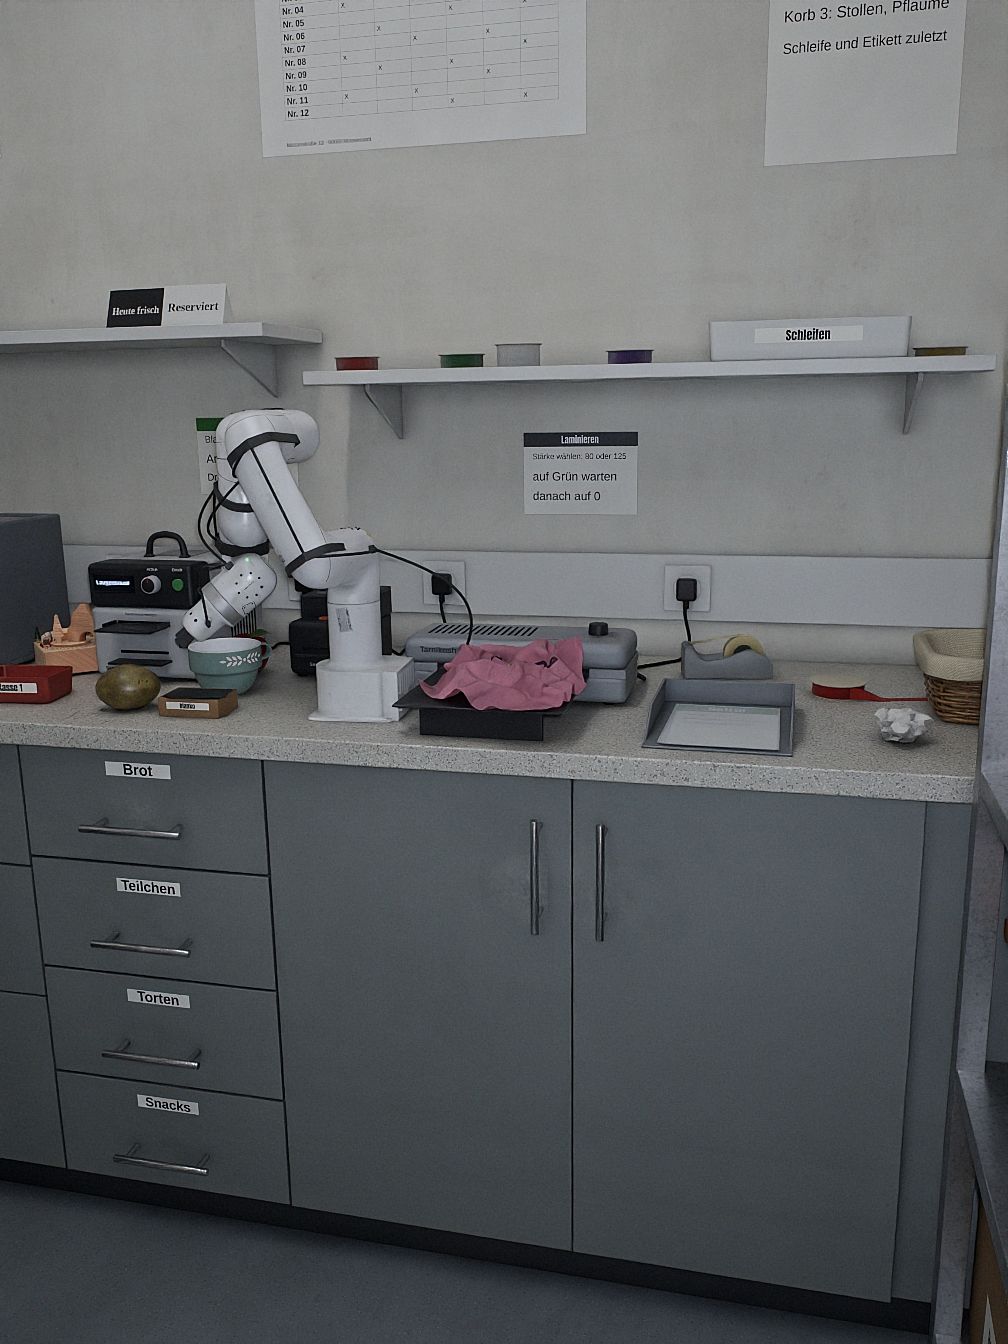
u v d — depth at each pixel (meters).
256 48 2.067
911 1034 1.567
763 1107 1.625
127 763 1.752
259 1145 1.855
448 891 1.669
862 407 1.957
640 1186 1.702
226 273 2.174
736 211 1.936
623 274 2.002
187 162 2.145
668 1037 1.637
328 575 1.617
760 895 1.556
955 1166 1.498
